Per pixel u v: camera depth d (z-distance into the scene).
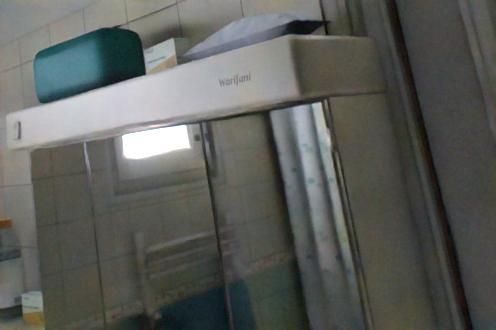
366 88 0.770
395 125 0.791
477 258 0.721
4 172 1.612
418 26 0.789
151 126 0.889
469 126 0.735
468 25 0.737
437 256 0.742
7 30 1.657
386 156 0.763
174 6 1.137
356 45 0.781
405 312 0.702
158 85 0.866
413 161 0.772
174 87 0.841
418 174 0.765
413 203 0.768
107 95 0.958
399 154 0.784
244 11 1.006
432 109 0.770
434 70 0.771
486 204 0.716
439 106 0.764
